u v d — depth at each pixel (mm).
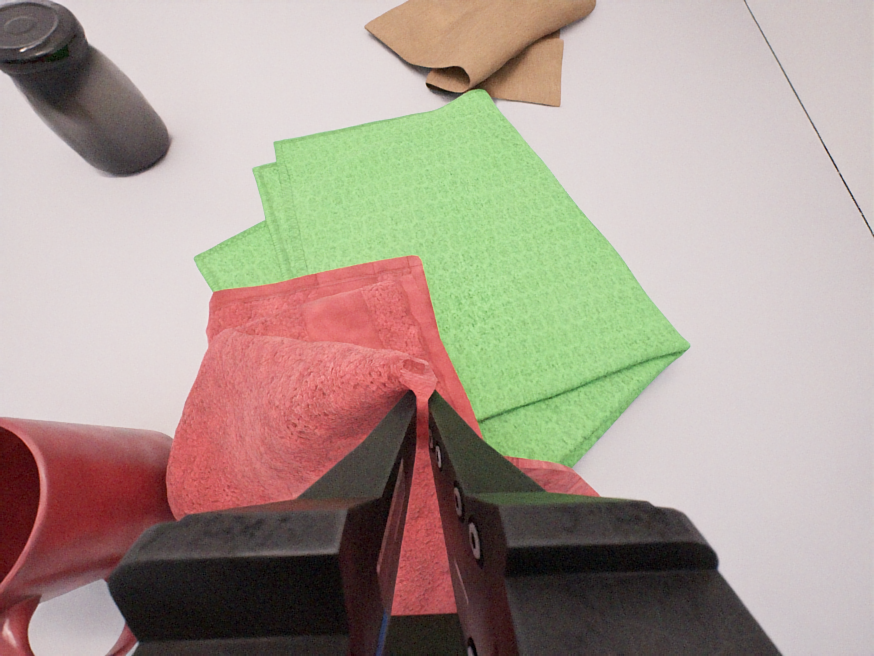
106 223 284
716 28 417
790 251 314
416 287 211
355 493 69
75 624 198
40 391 239
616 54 390
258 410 158
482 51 320
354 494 68
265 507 53
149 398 241
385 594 77
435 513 174
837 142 350
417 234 243
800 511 241
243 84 344
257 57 357
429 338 206
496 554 50
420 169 262
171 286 269
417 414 109
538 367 213
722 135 358
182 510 189
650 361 223
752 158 349
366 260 234
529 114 352
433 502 173
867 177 328
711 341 280
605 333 222
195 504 189
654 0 428
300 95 343
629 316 226
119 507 167
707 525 234
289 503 58
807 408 266
